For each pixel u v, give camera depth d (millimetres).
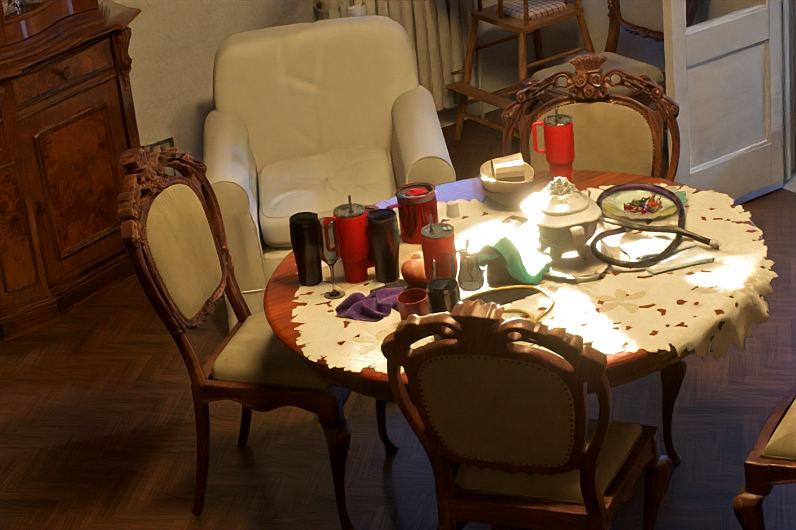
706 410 5826
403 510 5470
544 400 4307
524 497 4619
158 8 7385
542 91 5719
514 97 8535
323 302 4981
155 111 7511
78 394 6344
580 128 5715
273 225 6471
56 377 6476
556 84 5717
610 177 5575
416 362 4376
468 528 5348
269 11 7678
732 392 5913
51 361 6594
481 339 4229
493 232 5278
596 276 4907
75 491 5756
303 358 4897
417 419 4525
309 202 6534
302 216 5023
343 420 5256
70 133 6832
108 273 7101
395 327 4800
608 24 7955
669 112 5656
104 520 5584
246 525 5480
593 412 5885
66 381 6441
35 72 6642
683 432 5718
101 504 5670
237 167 6518
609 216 5310
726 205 5298
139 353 6583
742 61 7005
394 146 6936
